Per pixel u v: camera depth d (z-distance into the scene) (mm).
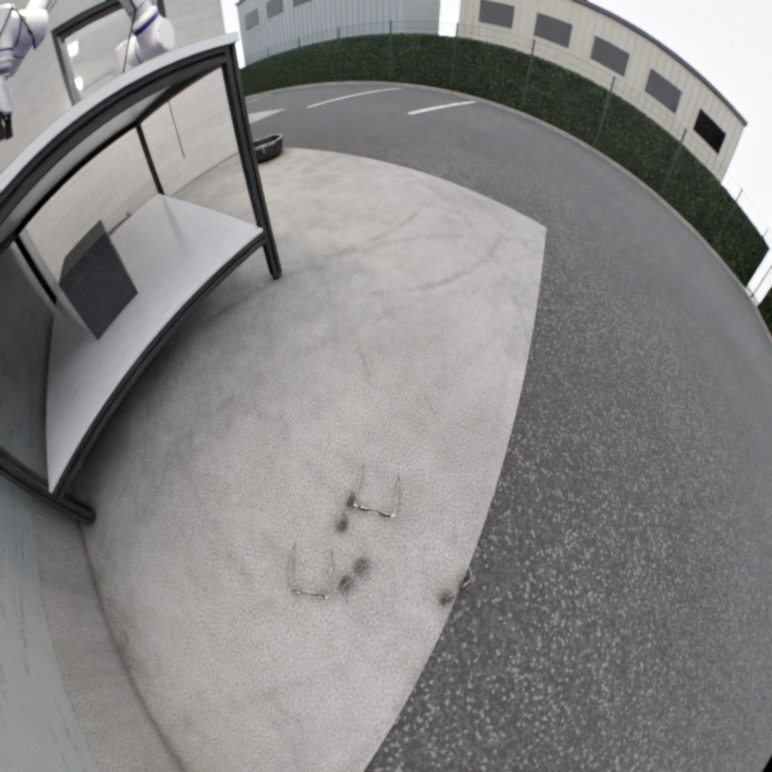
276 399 802
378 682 434
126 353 607
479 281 1100
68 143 208
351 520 628
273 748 328
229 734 325
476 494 655
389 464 703
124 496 595
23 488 249
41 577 217
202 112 1918
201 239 920
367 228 1314
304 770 307
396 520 628
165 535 561
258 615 496
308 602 524
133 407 771
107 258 593
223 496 641
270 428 752
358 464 703
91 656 244
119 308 707
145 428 729
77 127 212
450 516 629
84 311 559
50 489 348
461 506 641
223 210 1590
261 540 591
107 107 261
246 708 371
